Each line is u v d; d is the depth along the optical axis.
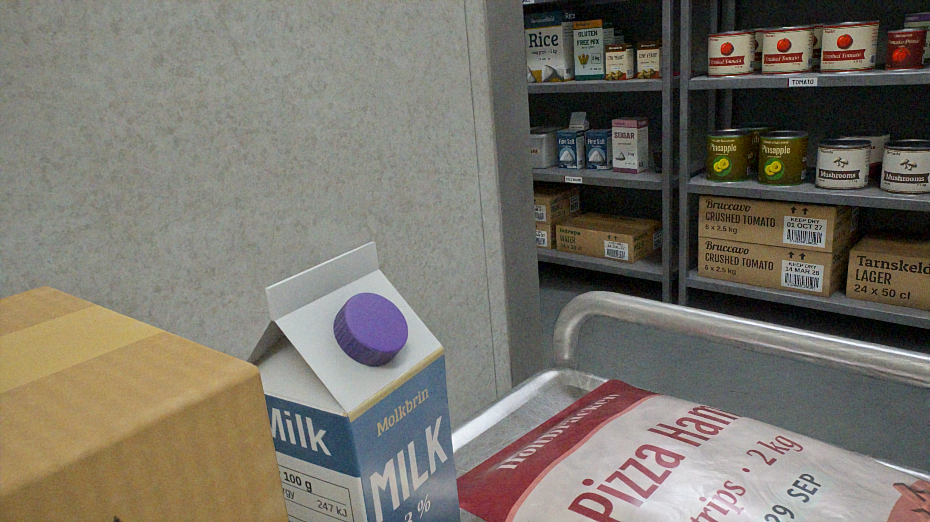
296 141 0.514
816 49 2.395
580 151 3.022
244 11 0.469
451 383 0.686
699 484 0.405
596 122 3.300
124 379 0.182
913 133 2.447
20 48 0.377
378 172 0.577
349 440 0.277
